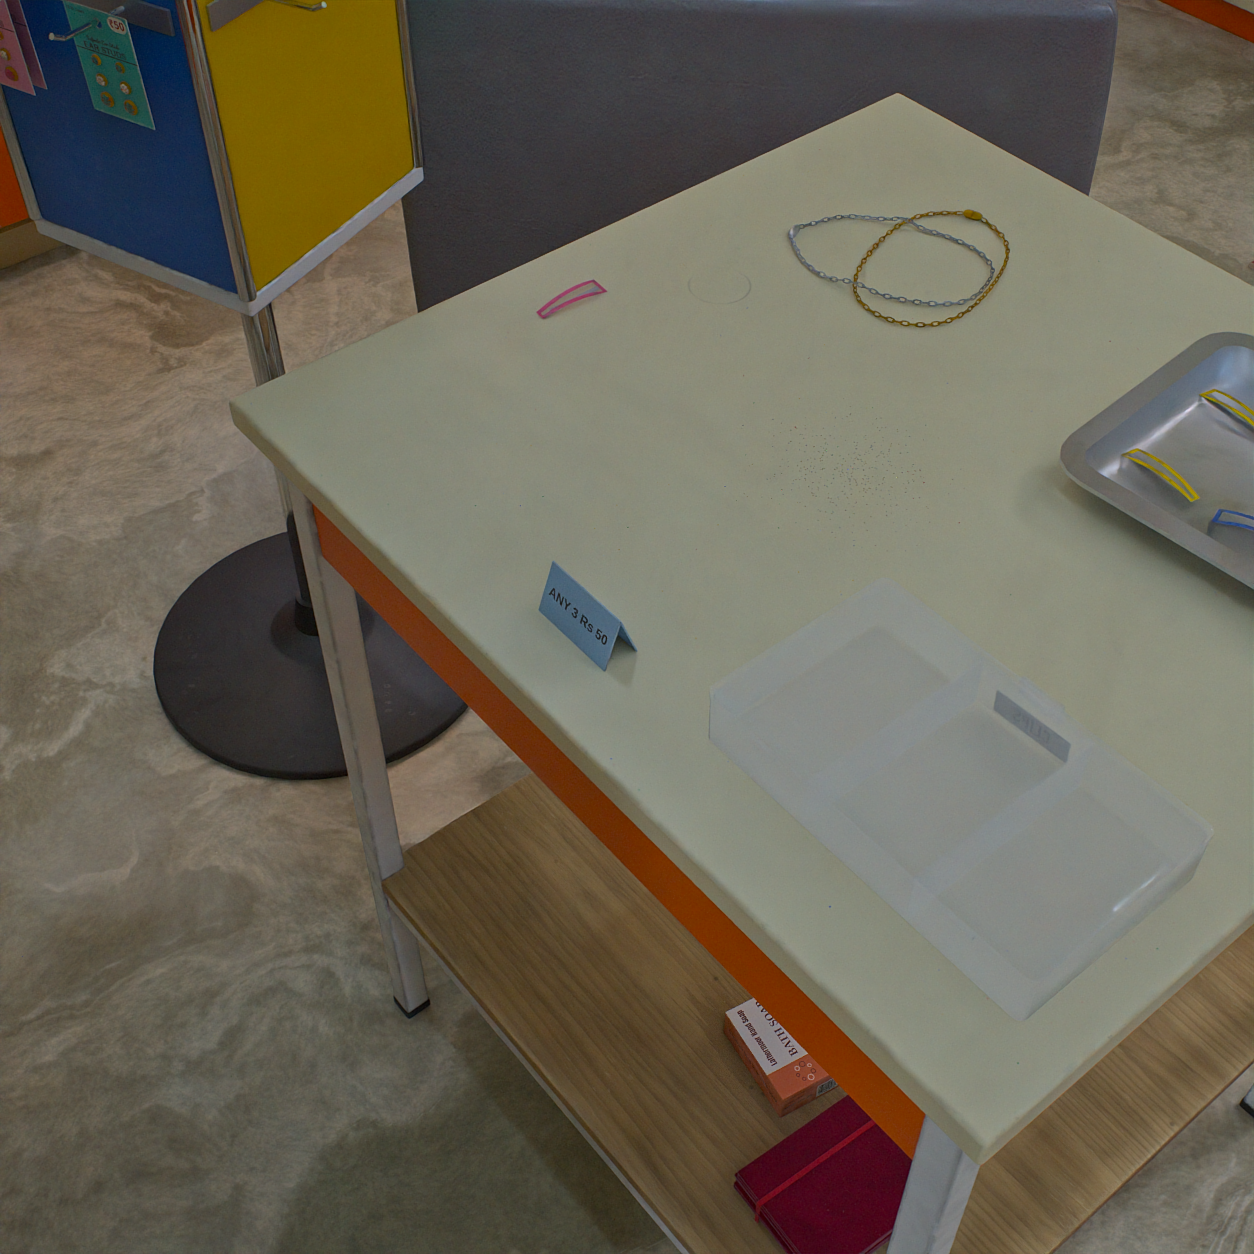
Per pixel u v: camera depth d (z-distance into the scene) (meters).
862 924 0.783
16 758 1.820
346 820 1.760
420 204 1.694
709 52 1.550
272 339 1.594
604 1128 1.266
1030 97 1.557
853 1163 1.214
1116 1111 1.274
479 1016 1.598
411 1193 1.476
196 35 1.192
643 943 1.379
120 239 1.408
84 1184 1.482
